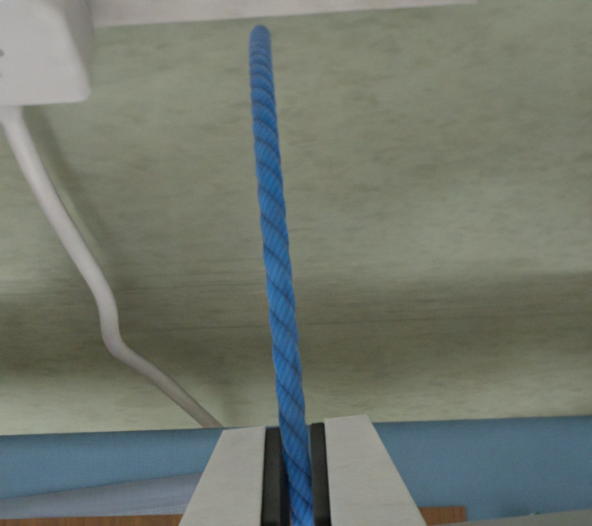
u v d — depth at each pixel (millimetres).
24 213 444
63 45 288
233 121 385
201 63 355
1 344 569
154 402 652
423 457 471
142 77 362
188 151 403
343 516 152
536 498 463
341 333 559
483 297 520
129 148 400
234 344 571
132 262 484
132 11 315
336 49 349
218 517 157
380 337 564
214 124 387
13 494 482
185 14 316
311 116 383
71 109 378
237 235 462
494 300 524
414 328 554
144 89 368
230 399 648
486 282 505
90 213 444
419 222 453
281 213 180
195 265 487
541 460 466
